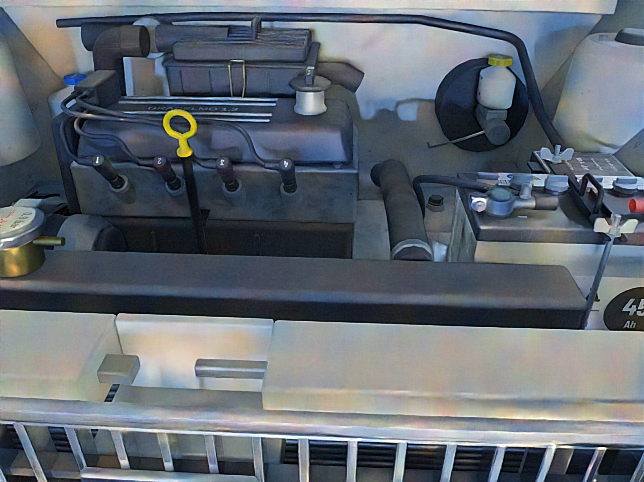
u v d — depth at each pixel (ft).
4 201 3.296
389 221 1.850
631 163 2.707
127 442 1.172
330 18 3.620
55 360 1.228
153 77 4.021
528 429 1.060
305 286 1.477
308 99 2.654
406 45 3.825
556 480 1.217
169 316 1.365
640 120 2.763
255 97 3.125
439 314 1.458
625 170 2.541
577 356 1.249
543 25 3.711
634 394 1.150
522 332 1.321
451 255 2.198
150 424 1.090
